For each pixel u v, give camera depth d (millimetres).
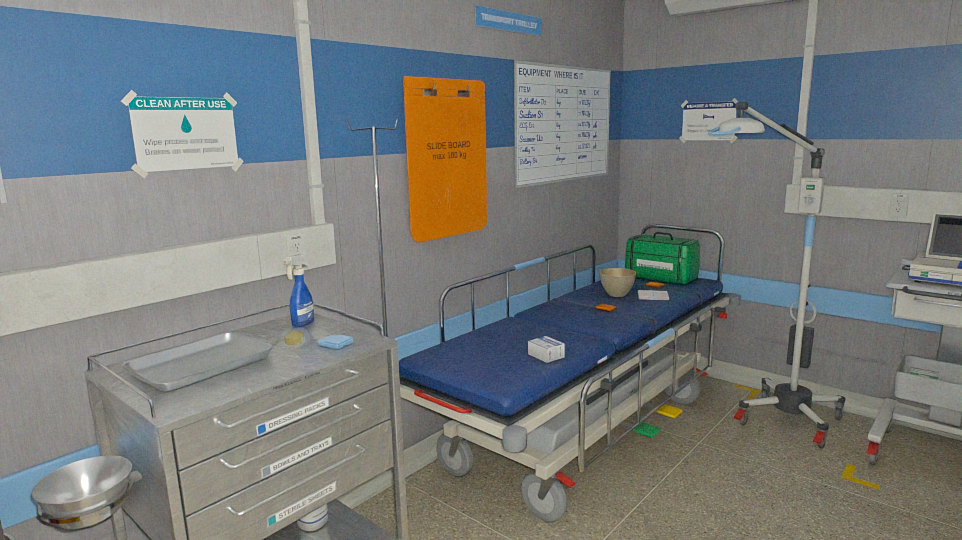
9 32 1465
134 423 1440
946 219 2549
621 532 2265
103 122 1640
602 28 3452
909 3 2719
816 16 2944
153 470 1410
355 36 2209
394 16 2331
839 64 2938
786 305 3281
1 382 1544
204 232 1886
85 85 1597
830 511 2361
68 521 1279
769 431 2975
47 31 1521
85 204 1633
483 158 2762
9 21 1462
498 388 2019
